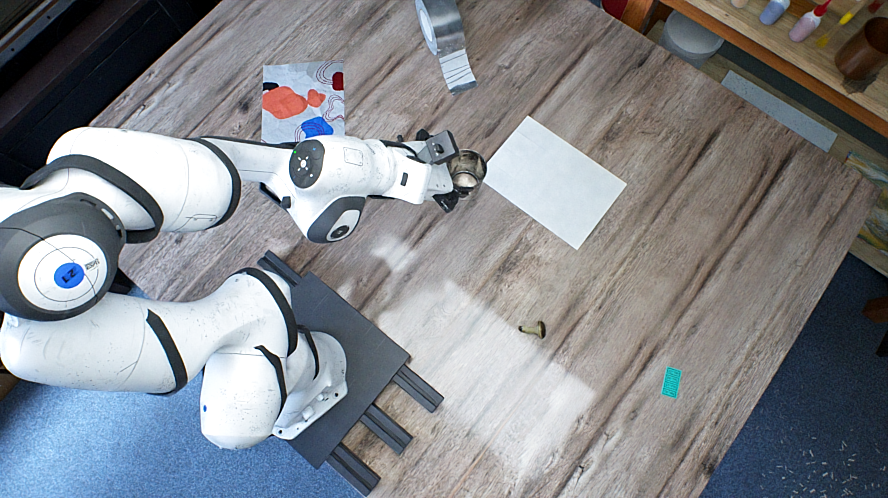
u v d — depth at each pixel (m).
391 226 1.184
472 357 1.100
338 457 1.018
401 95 1.279
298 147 0.702
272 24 1.345
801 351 1.816
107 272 0.453
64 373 0.492
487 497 1.024
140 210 0.519
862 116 1.227
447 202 0.898
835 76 1.149
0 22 1.190
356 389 1.041
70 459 1.756
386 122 1.259
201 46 1.331
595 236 1.170
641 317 1.117
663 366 1.088
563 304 1.128
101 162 0.477
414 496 1.026
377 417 1.031
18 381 1.829
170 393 0.604
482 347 1.106
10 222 0.404
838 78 1.148
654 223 1.176
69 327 0.487
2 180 1.349
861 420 1.746
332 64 1.307
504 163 1.223
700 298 1.126
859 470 1.702
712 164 1.214
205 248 1.178
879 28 1.100
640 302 1.126
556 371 1.089
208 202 0.574
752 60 2.150
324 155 0.684
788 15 1.197
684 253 1.155
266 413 0.691
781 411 1.761
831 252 1.149
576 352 1.099
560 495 1.022
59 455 1.760
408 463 1.044
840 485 1.690
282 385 0.724
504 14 1.341
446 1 1.180
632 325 1.113
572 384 1.081
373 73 1.298
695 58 1.720
